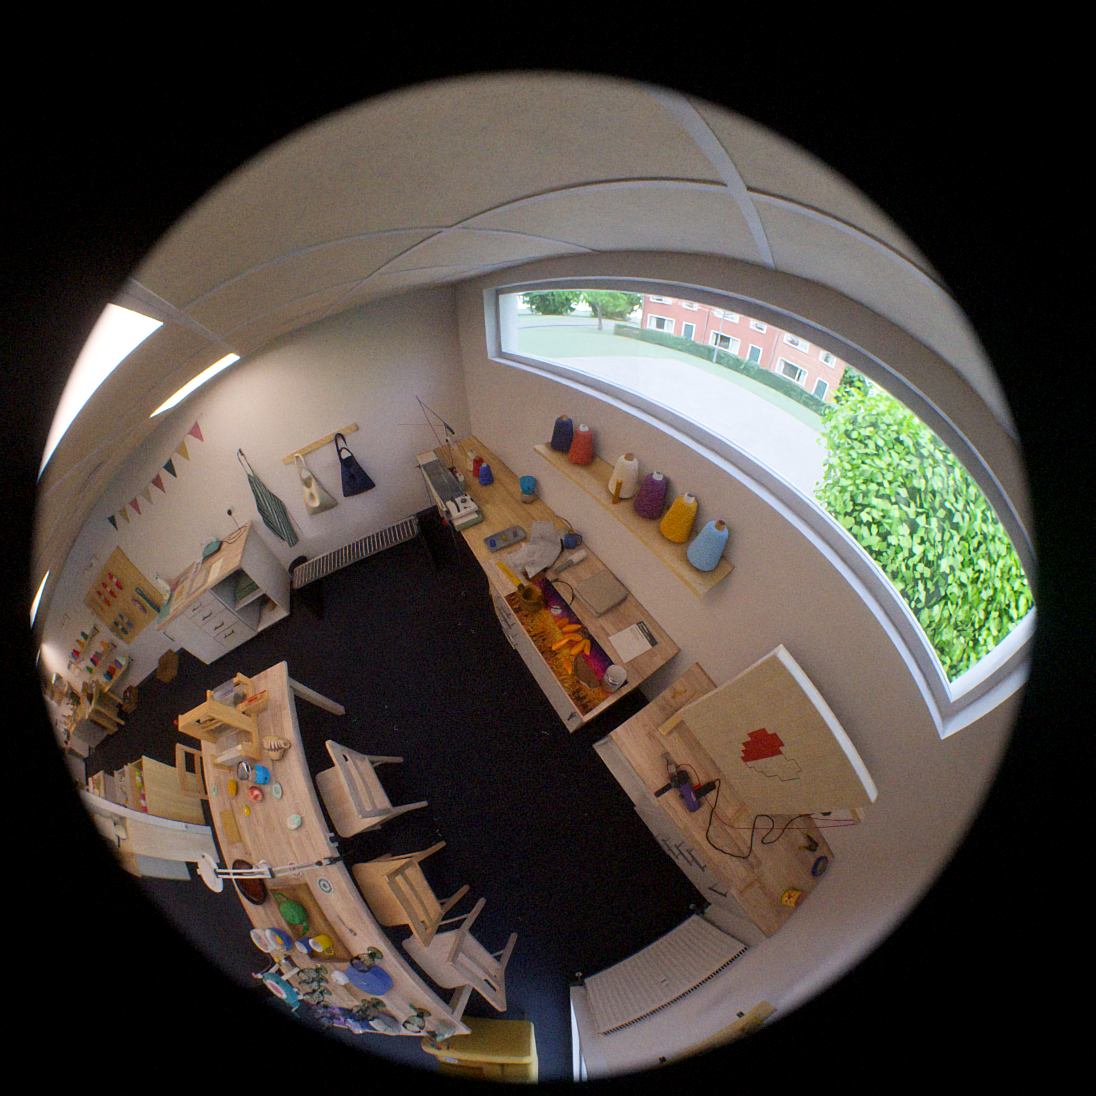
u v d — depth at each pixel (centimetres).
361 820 98.7
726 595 92.8
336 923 40.2
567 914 93.9
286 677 117.9
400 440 232.8
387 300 134.9
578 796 147.2
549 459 123.5
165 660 159.2
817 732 42.4
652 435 93.2
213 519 153.9
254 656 194.4
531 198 20.1
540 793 149.2
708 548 76.8
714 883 67.3
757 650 85.8
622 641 132.5
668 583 120.8
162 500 100.5
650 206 18.2
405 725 174.1
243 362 98.4
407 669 200.3
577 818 138.0
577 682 121.5
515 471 216.7
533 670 180.0
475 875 112.4
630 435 102.6
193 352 25.3
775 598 73.0
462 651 210.6
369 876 78.0
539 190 17.5
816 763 42.2
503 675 199.4
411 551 273.7
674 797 84.5
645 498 92.4
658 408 93.2
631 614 142.1
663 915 84.2
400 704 183.3
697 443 83.6
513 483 210.8
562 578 156.4
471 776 155.4
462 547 275.4
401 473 257.1
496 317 147.0
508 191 17.6
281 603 207.1
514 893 105.0
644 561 130.0
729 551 84.9
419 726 174.5
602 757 153.8
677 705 108.7
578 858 120.6
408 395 206.4
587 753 164.7
